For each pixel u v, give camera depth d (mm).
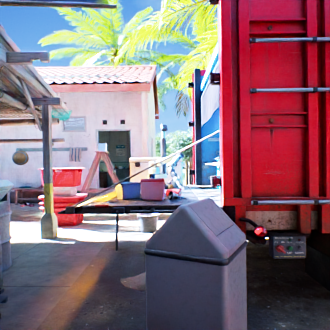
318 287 2228
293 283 2308
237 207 1862
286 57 1793
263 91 1729
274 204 1757
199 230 1203
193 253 1216
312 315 1820
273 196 1802
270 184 1802
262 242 2258
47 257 3041
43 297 2118
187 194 2664
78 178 4749
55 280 2429
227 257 1170
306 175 1784
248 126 1757
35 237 3898
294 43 1792
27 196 7552
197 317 1211
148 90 6213
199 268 1205
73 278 2467
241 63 1755
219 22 1794
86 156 7522
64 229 4365
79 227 4493
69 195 4632
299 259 2880
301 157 1796
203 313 1199
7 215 2734
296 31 1758
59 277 2493
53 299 2084
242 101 1757
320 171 1794
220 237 1232
